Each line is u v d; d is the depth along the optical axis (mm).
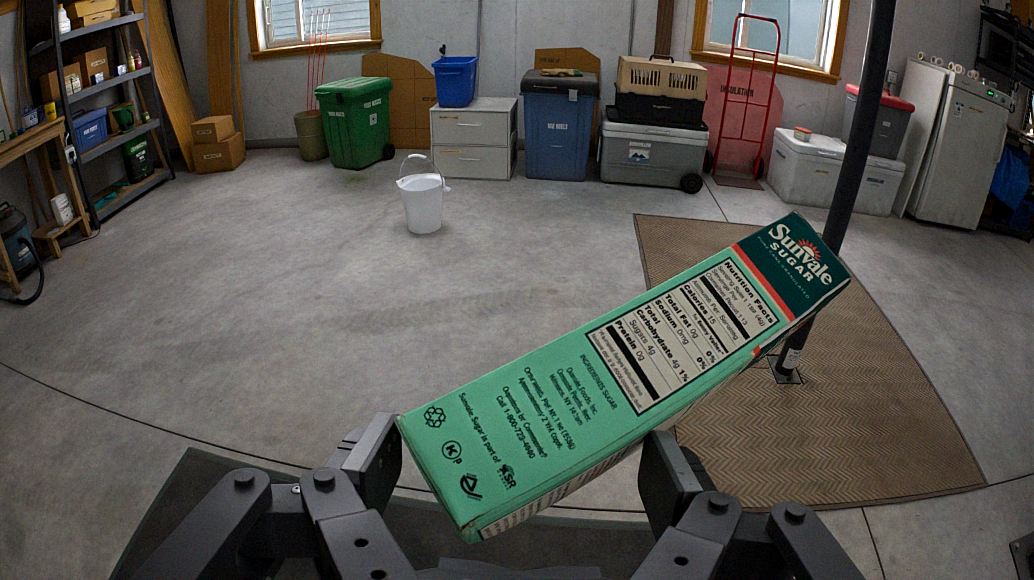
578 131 2991
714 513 99
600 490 1261
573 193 3020
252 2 3254
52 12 1786
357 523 83
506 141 3027
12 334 1633
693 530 93
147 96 3405
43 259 2290
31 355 1532
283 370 1623
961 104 2370
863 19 2812
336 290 2064
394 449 140
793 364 1596
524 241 2466
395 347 1757
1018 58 2187
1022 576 727
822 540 85
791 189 2993
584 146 3043
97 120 2545
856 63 3007
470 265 2259
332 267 2227
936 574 885
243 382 1556
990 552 872
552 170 3164
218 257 2302
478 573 81
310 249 2374
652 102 2855
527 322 1902
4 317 1741
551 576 82
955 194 2714
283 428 1400
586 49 3303
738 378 1619
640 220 2691
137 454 1228
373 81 3164
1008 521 936
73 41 2356
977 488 1084
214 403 1459
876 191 2886
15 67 1884
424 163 3477
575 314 1951
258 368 1623
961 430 1317
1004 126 2322
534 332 1850
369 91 3119
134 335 1728
